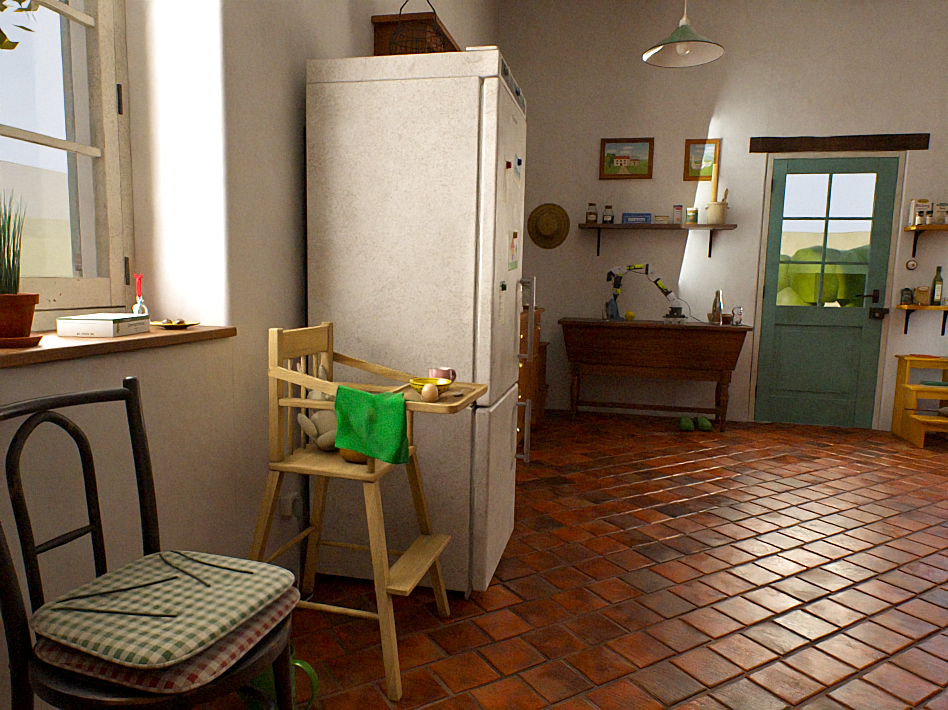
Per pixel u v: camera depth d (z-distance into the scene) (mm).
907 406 4862
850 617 2224
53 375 1322
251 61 1950
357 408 1715
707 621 2176
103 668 1028
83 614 1103
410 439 2045
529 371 4493
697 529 2988
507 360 2442
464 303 2143
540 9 5362
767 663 1951
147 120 1885
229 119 1858
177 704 1012
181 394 1714
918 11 4791
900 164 4933
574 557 2658
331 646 1979
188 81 1843
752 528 3017
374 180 2161
